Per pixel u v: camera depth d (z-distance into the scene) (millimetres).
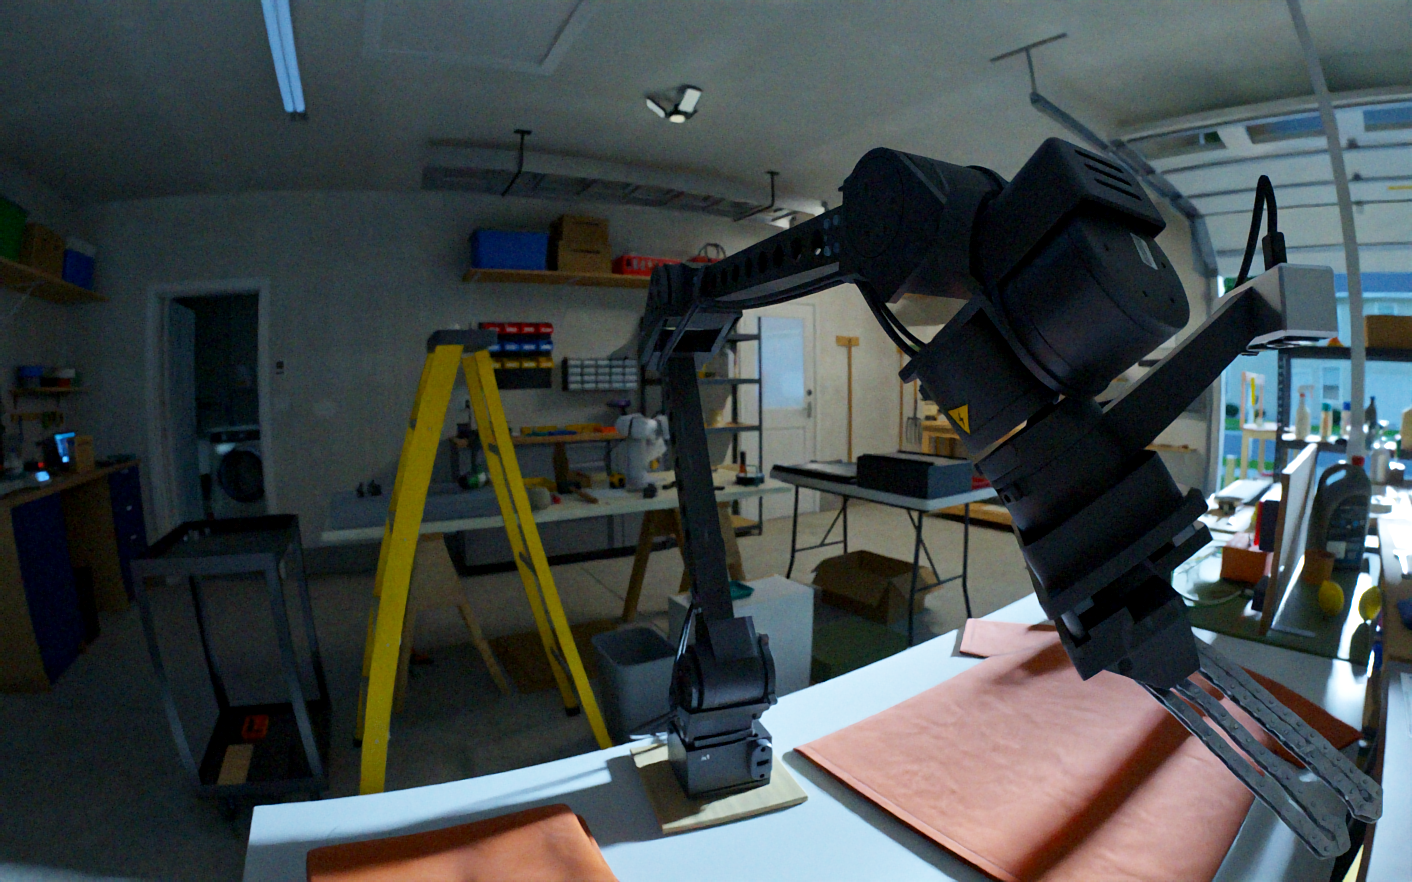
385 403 3872
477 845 460
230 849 1101
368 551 3859
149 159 2277
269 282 3358
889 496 2768
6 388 1849
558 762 661
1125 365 176
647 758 665
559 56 2228
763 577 2473
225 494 4701
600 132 3143
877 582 3033
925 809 545
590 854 456
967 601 2979
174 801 1203
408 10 1722
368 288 3740
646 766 648
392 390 3891
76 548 2321
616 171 3377
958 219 208
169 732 1547
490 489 2251
